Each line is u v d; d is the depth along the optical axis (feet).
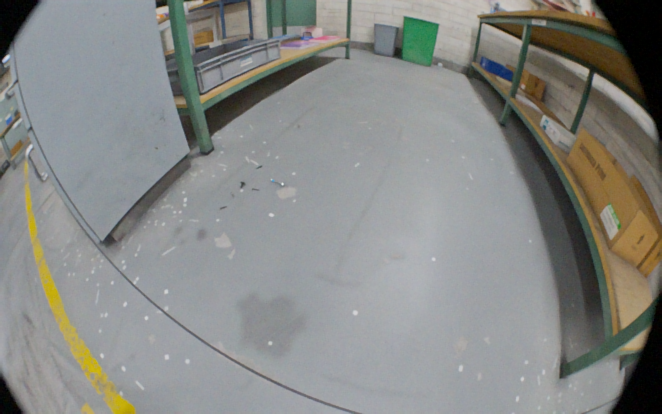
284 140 2.937
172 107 2.016
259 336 1.406
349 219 2.064
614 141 1.450
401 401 1.098
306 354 1.335
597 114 1.876
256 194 2.276
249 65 2.977
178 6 1.379
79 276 1.545
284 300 1.582
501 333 1.296
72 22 0.519
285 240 1.919
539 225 1.992
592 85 1.777
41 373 0.675
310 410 1.092
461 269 1.703
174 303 1.515
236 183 2.391
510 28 3.941
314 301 1.579
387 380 1.202
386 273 1.714
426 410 1.032
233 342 1.367
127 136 1.630
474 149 2.978
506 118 3.671
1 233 1.743
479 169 2.637
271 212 2.120
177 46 1.708
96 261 1.689
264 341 1.385
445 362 1.234
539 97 4.103
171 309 1.481
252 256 1.816
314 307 1.550
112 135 1.466
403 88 4.618
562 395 0.724
